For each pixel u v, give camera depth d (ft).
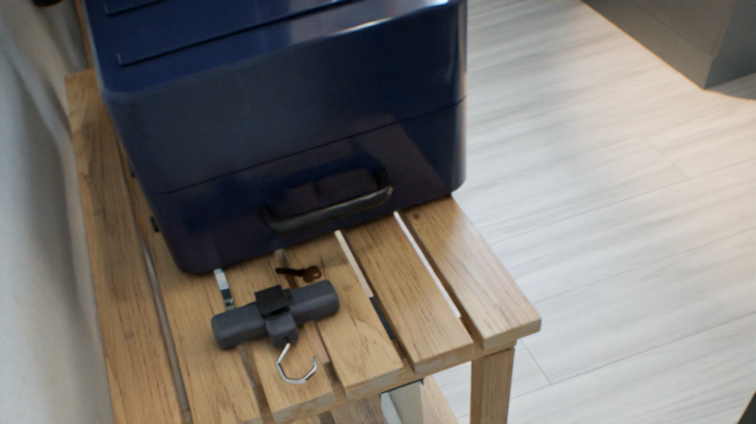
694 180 4.807
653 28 5.725
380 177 2.310
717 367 3.851
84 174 2.954
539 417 3.806
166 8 2.210
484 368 2.378
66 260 2.553
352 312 2.264
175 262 2.429
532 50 6.107
